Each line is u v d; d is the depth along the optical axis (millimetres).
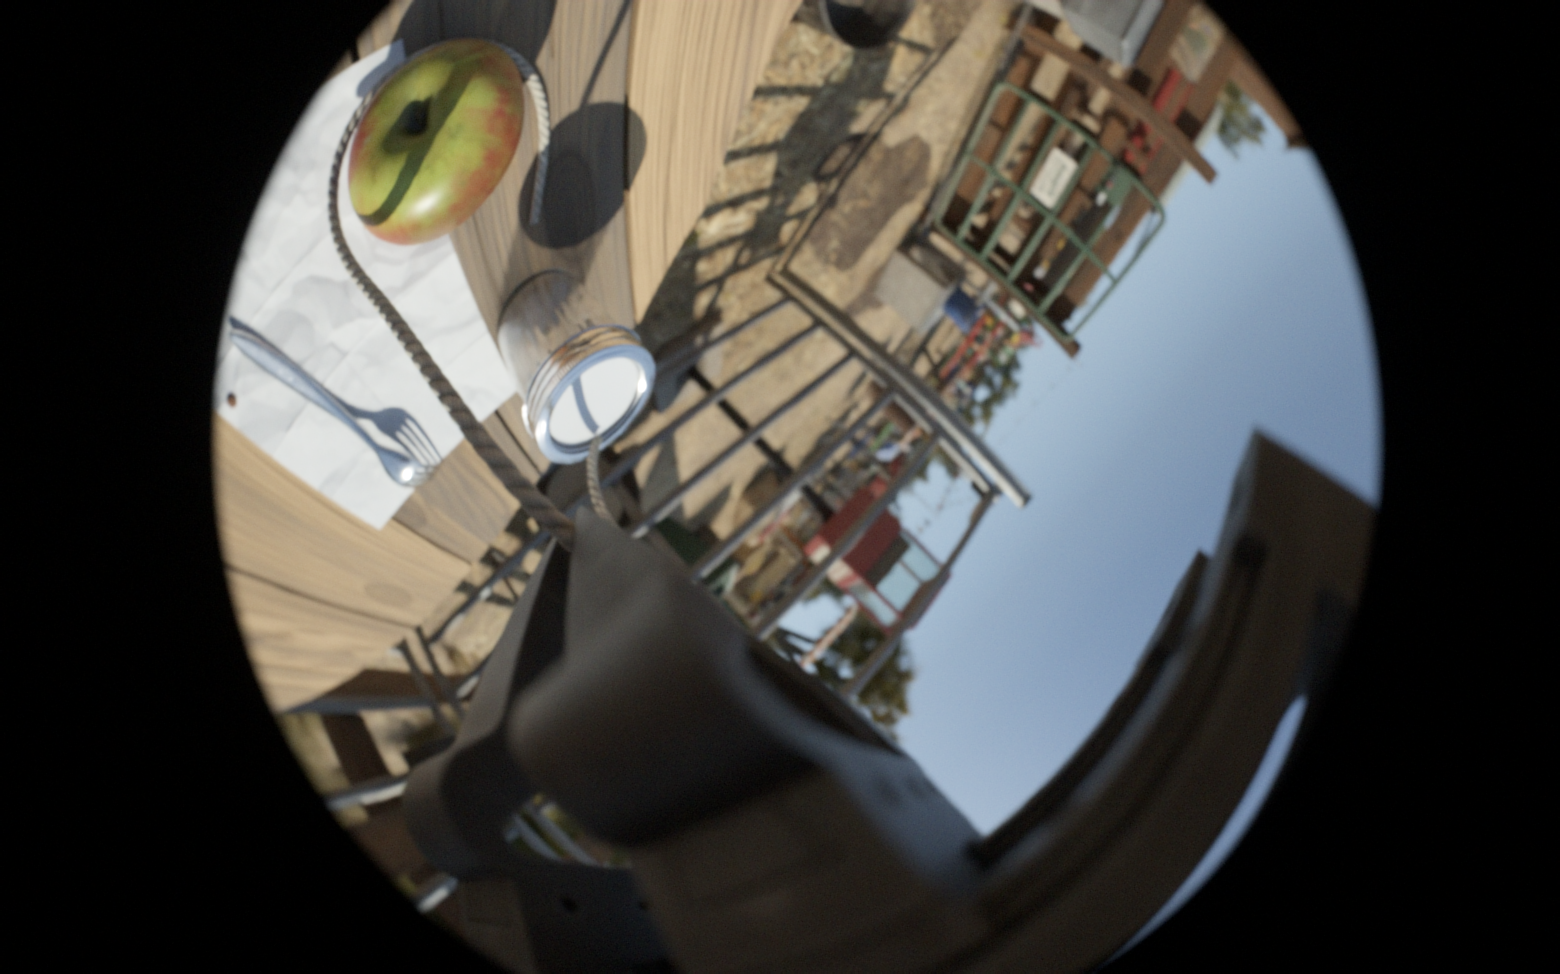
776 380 2463
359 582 133
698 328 1421
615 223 198
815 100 889
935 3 653
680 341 1379
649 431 1698
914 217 2132
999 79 1313
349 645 123
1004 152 1435
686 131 178
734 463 3007
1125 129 887
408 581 193
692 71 141
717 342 1327
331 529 98
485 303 156
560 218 162
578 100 111
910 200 1905
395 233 54
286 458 53
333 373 76
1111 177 1060
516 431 245
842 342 1443
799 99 850
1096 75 755
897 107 1138
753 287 1514
